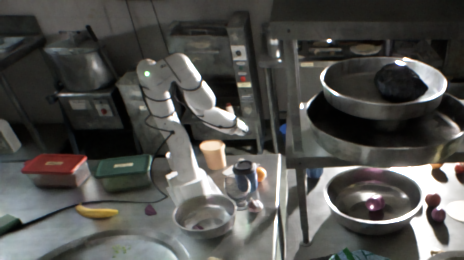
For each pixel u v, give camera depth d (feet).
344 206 5.334
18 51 9.662
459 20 3.231
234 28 9.276
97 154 11.674
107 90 10.251
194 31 10.361
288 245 4.773
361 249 4.684
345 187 5.462
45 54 10.768
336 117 4.547
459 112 4.401
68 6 10.282
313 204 5.403
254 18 10.969
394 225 4.690
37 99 11.745
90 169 5.642
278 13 3.224
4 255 4.322
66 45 9.824
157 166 5.755
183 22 10.339
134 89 9.790
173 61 4.151
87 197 5.148
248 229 4.769
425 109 4.030
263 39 11.052
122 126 10.727
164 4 10.499
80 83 9.856
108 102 10.171
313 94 12.616
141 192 5.265
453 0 3.815
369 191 5.569
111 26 10.699
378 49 10.245
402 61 4.782
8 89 9.363
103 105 10.197
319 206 5.373
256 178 5.209
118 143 12.194
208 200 4.891
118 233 4.533
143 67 4.206
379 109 3.880
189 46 9.681
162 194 5.246
